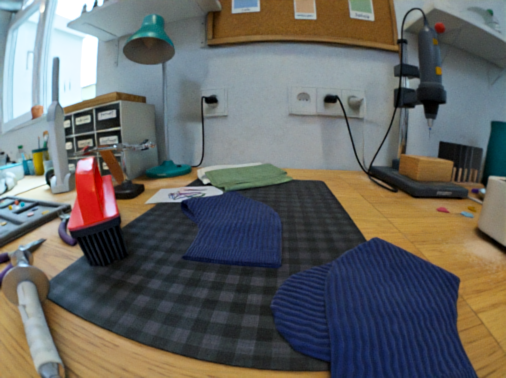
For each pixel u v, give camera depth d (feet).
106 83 1.957
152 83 1.908
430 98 0.986
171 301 0.402
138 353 0.274
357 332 0.284
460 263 0.443
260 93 1.826
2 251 0.453
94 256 0.476
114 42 1.805
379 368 0.221
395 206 0.933
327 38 1.544
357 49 1.579
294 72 1.731
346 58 1.622
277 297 0.405
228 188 1.161
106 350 0.263
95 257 0.477
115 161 1.186
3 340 0.180
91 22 1.308
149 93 1.942
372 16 1.411
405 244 0.596
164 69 1.503
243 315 0.376
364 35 1.491
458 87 1.471
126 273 0.477
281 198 1.066
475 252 0.472
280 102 1.827
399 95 1.360
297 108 1.795
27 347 0.199
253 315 0.375
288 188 1.240
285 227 0.753
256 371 0.263
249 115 1.896
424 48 0.929
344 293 0.382
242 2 1.539
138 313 0.357
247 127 1.930
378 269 0.441
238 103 1.876
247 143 1.972
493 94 1.368
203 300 0.413
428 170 1.082
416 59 1.494
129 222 0.779
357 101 1.568
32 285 0.286
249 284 0.467
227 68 1.792
